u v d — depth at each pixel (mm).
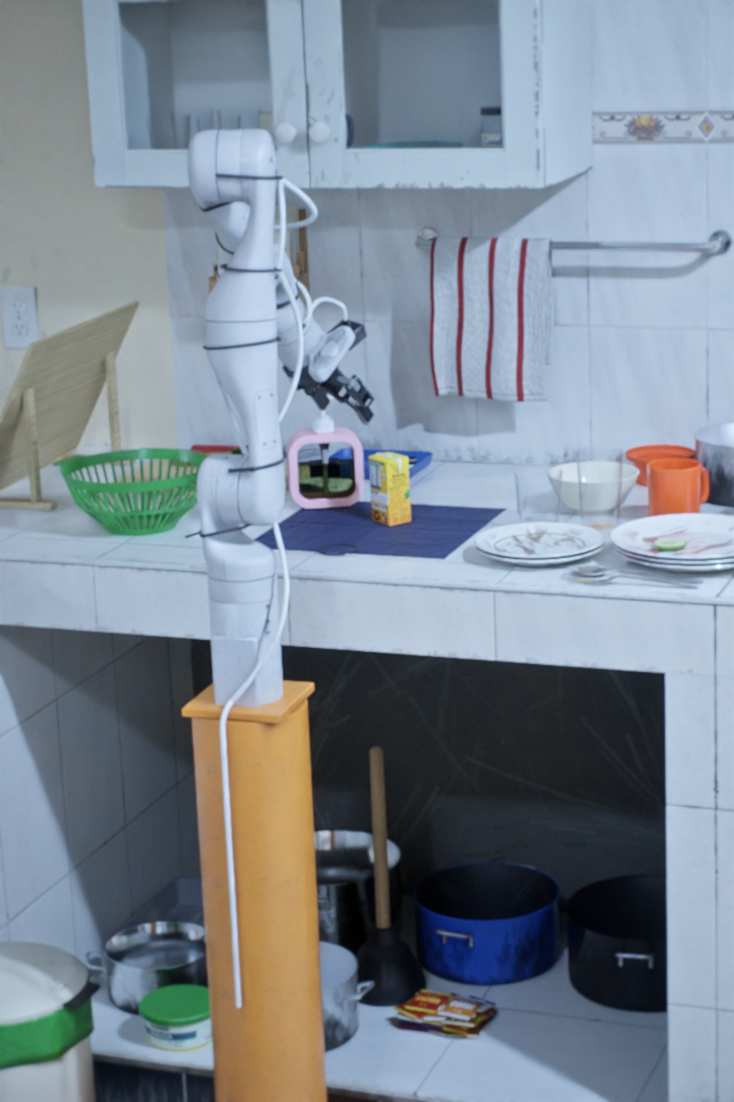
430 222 4038
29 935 3884
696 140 3846
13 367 4391
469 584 3382
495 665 4206
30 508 3915
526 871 4177
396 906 4129
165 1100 3796
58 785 3952
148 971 3913
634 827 4193
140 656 4219
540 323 3935
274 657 3184
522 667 4189
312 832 3261
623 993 3877
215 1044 3320
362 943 4079
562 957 4097
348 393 3500
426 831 4338
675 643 3298
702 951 3403
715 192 3857
